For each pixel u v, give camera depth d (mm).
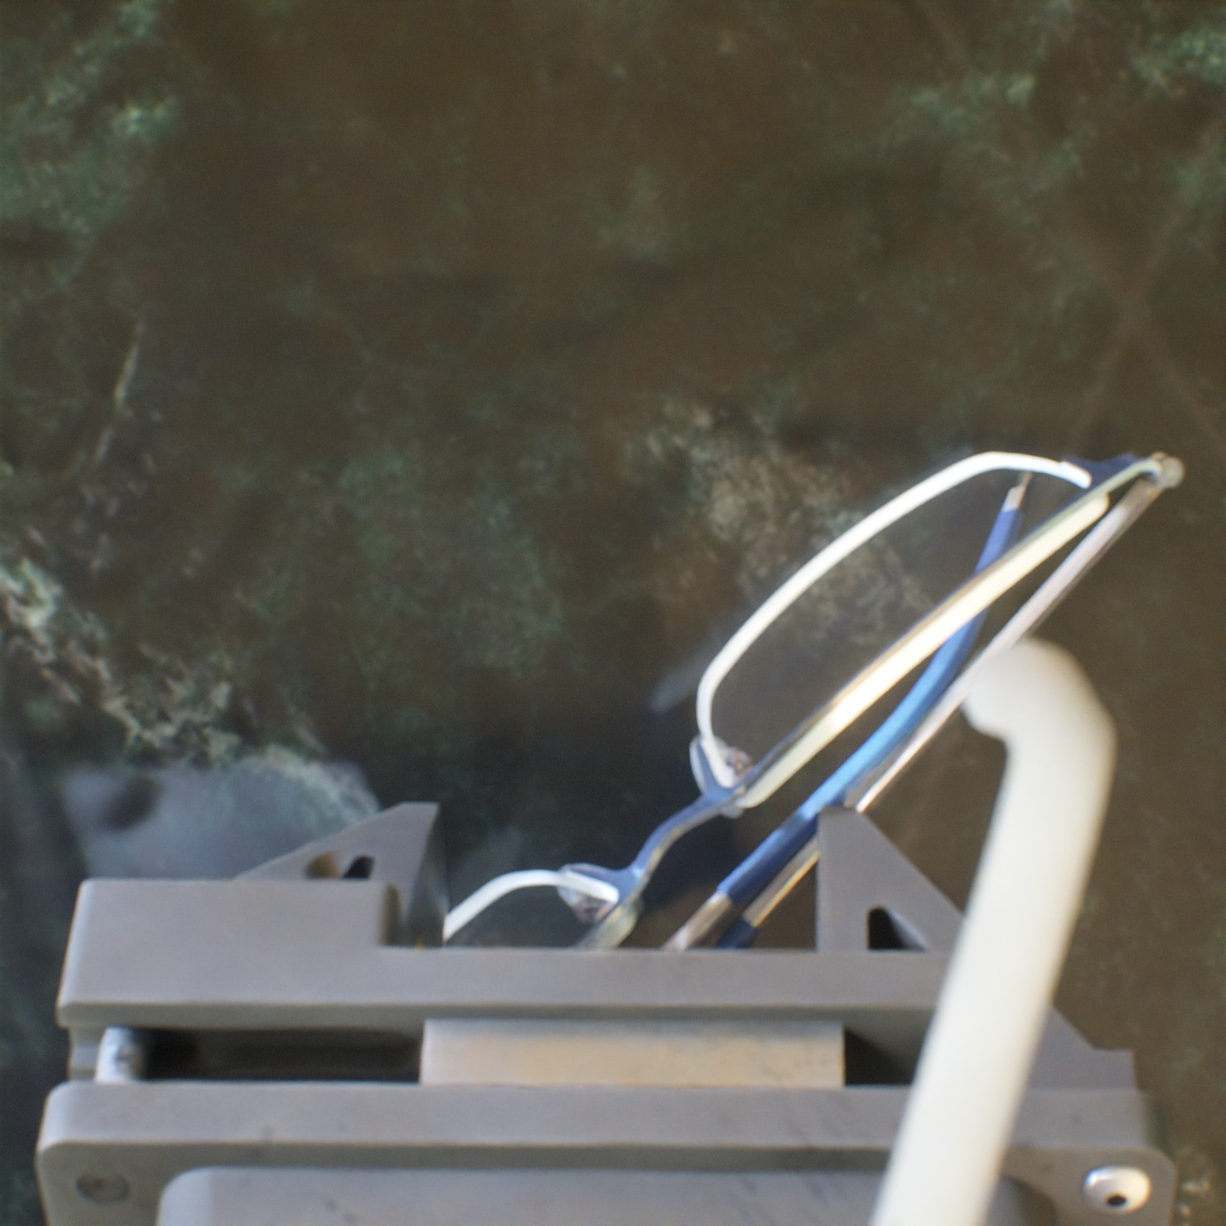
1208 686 426
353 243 398
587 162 402
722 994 334
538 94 400
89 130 390
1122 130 415
